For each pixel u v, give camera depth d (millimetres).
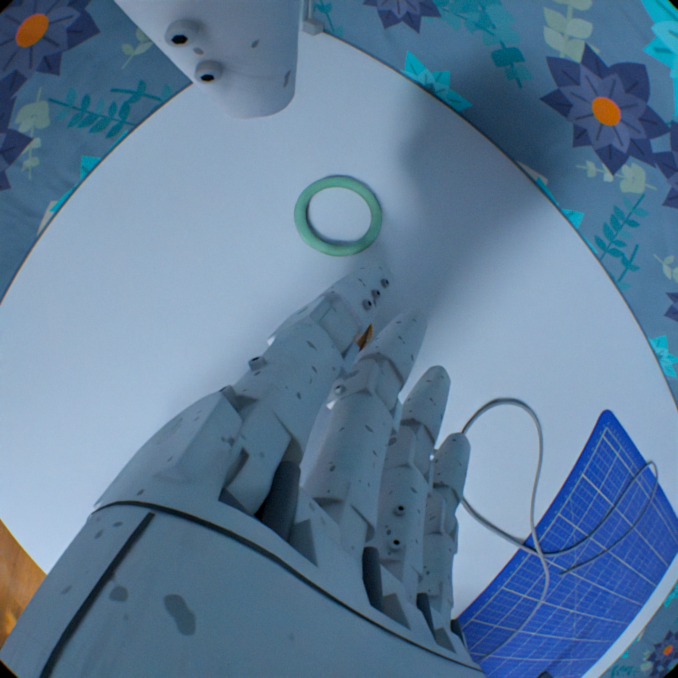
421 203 272
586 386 283
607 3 72
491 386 268
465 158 283
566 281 288
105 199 237
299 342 57
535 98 205
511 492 264
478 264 275
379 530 58
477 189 282
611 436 283
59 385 221
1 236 173
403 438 81
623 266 270
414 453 77
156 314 238
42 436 213
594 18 94
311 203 260
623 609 281
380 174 270
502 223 282
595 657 269
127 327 234
